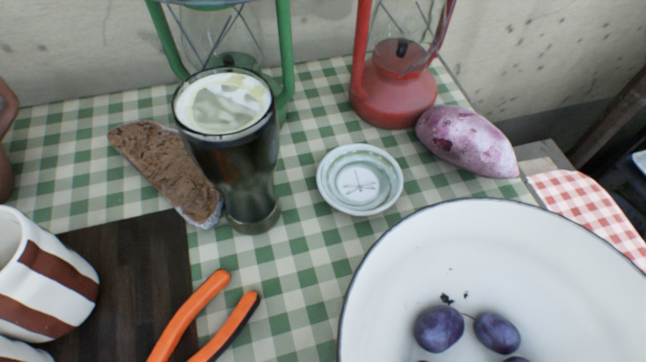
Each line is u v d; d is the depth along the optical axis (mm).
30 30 450
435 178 446
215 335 327
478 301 354
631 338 288
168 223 398
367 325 312
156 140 441
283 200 421
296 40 569
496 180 448
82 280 320
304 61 551
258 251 386
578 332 321
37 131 459
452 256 350
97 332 336
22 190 413
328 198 397
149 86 509
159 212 405
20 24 442
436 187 439
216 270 357
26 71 488
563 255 316
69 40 472
